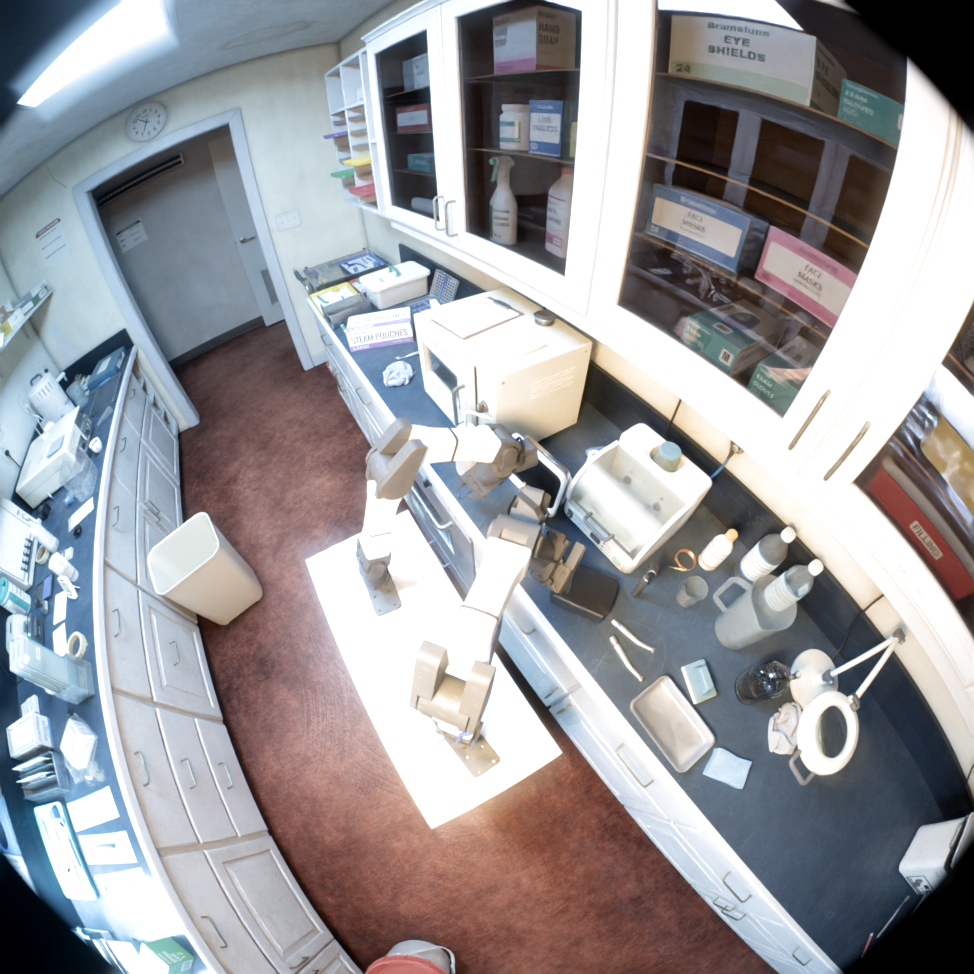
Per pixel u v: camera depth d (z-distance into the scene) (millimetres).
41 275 1133
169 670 1135
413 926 898
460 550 1354
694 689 743
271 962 439
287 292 2436
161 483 1836
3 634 645
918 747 470
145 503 1552
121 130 928
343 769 1324
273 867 875
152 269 2460
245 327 3491
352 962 686
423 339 1150
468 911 954
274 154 1689
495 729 744
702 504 1069
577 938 843
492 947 837
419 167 1064
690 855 745
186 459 2418
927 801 361
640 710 742
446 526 1259
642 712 739
